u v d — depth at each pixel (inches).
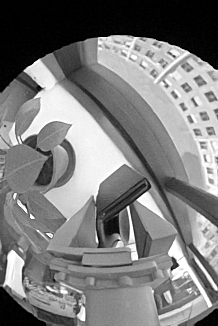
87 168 9.48
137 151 9.01
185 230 13.80
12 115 10.15
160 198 12.02
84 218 3.24
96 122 8.01
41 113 6.08
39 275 39.92
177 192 7.66
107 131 8.52
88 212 3.74
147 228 2.47
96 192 10.48
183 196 6.85
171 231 2.20
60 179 9.12
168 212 13.14
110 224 7.83
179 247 18.33
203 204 4.91
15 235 9.27
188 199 6.26
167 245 2.30
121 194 3.61
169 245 2.32
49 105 5.97
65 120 7.28
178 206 11.33
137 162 10.04
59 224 46.23
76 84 5.39
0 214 34.85
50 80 3.34
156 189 11.48
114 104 6.48
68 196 10.12
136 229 3.60
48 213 3.72
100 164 9.55
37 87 13.94
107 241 7.04
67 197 10.13
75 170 9.33
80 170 9.42
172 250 18.03
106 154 9.31
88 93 6.02
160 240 2.14
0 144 13.36
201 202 5.15
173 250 18.16
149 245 2.29
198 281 19.91
